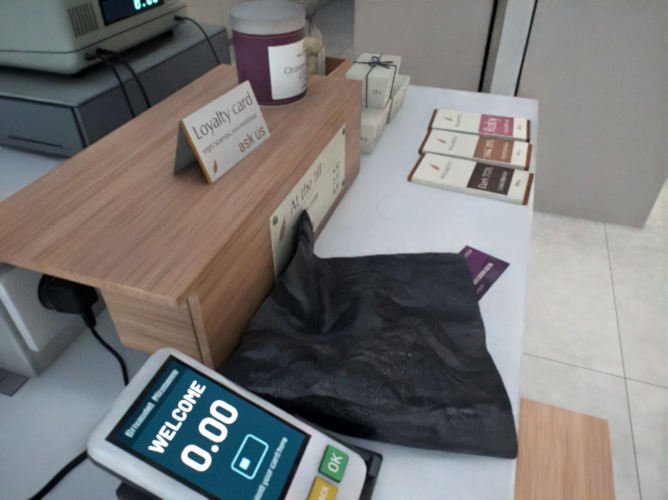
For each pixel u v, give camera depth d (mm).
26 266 357
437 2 1882
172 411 299
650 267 1899
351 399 364
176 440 290
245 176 444
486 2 1828
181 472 280
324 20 4776
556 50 1809
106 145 493
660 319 1687
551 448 660
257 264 435
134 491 289
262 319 448
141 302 375
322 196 567
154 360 317
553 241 2030
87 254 357
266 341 386
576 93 1872
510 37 1825
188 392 311
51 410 408
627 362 1545
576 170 2043
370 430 364
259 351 377
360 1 1971
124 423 285
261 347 380
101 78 738
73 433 392
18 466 370
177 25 892
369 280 506
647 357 1560
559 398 1444
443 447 362
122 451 276
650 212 2044
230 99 458
